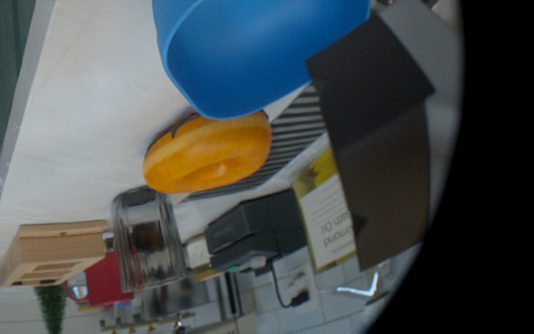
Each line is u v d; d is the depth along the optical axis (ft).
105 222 1.430
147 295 2.250
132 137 0.903
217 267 1.697
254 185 1.471
